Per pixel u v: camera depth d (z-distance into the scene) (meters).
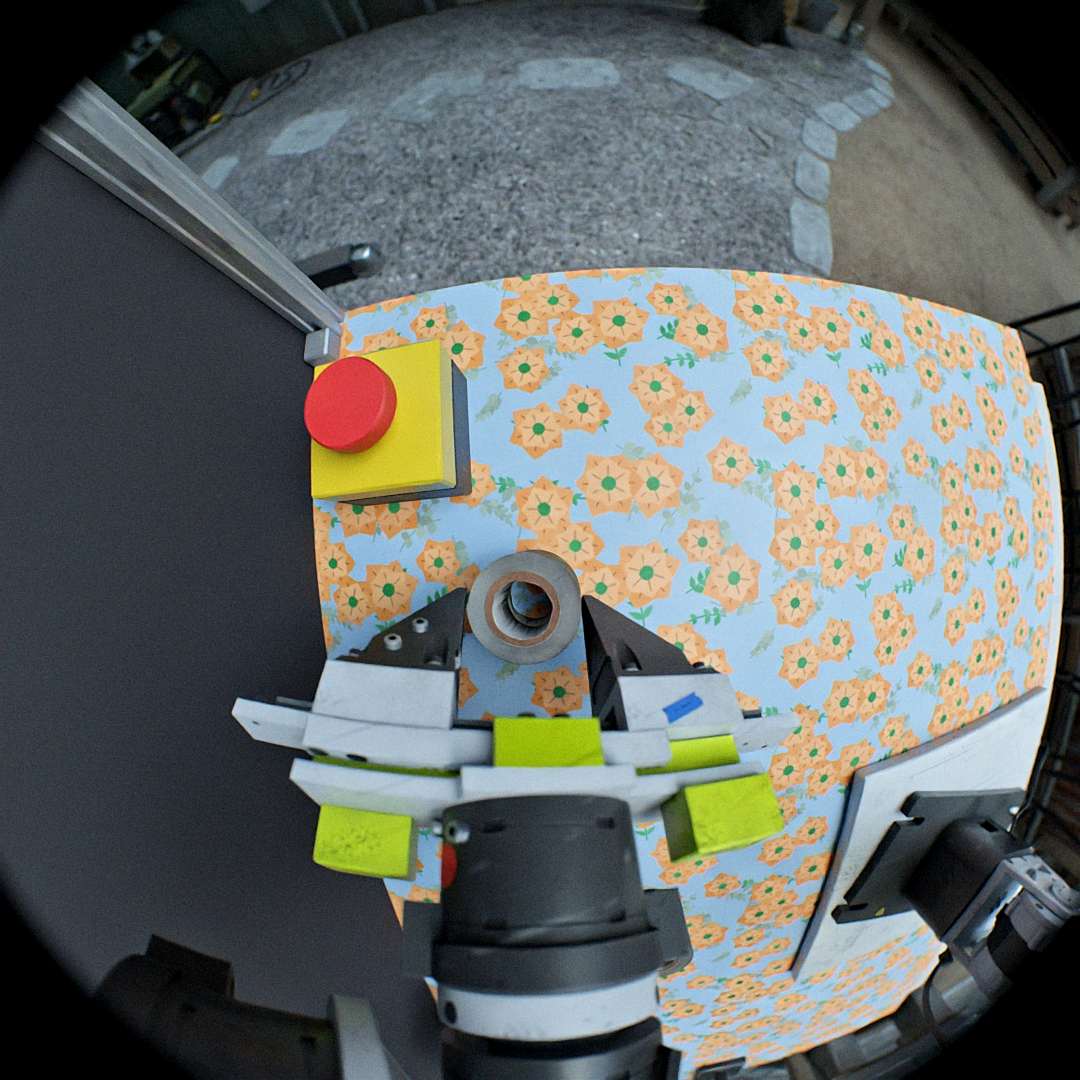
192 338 0.129
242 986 0.078
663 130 1.028
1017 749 0.177
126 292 0.087
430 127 1.094
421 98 1.097
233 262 0.138
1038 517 0.192
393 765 0.103
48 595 0.066
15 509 0.054
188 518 0.135
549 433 0.224
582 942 0.063
